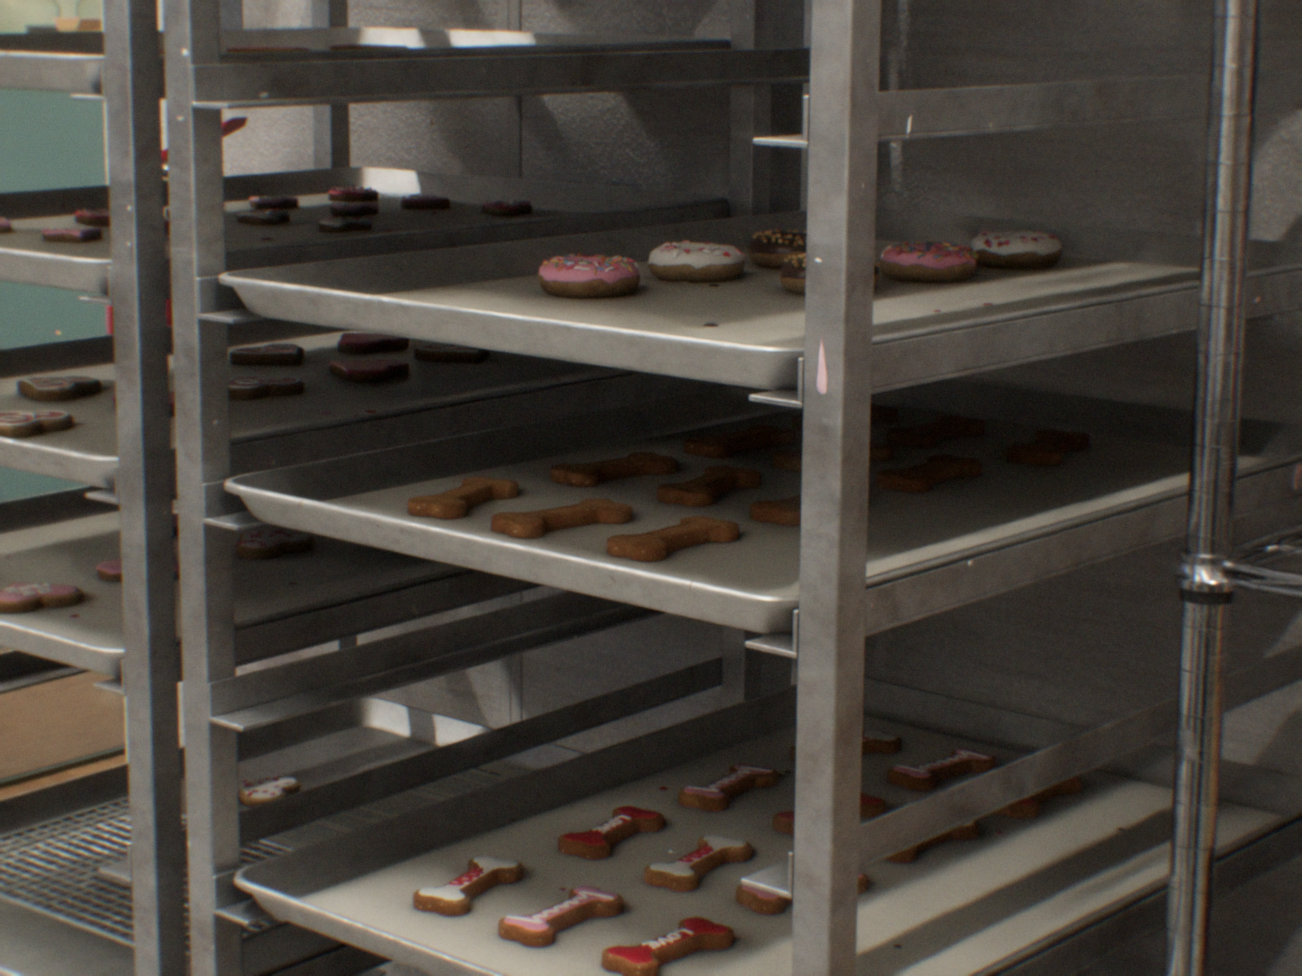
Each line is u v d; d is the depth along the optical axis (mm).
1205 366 1376
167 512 1648
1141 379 1960
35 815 2198
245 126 2583
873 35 1231
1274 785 1863
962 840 1776
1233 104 1344
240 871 1644
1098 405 1917
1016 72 1992
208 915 1652
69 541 2088
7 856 2111
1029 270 1796
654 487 1681
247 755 2378
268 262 1720
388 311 1469
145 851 1684
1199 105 1527
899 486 1677
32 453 1711
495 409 1914
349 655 1705
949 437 1863
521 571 1434
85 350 2178
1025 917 1632
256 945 1924
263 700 1652
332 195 2273
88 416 1924
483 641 1802
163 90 1631
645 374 2045
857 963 1555
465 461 1741
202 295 1568
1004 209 2017
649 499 1643
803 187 2047
